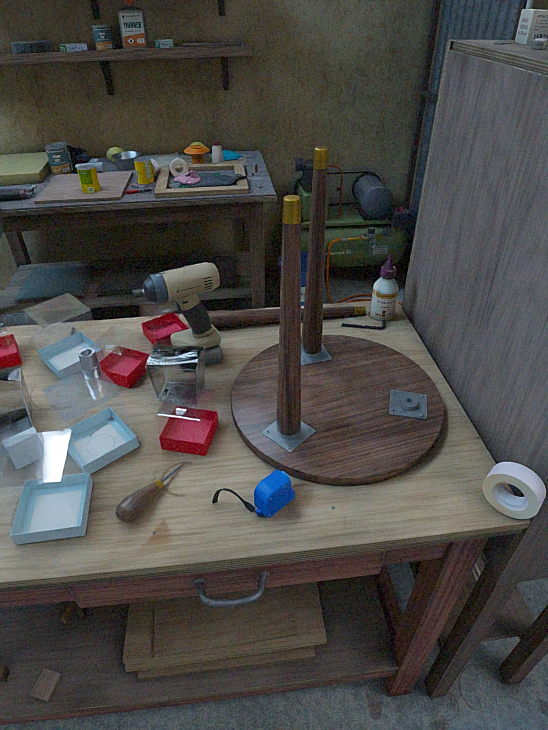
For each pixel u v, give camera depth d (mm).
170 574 699
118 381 972
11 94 2339
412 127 2670
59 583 681
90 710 1084
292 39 2344
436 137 965
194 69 2374
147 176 2187
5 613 1242
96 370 794
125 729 1206
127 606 1260
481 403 877
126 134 2520
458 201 900
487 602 916
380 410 886
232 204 2139
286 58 2392
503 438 812
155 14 2215
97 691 1102
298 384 763
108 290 2479
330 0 2261
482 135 797
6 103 2360
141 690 1105
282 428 815
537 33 799
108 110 2439
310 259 878
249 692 1145
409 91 2552
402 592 1486
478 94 797
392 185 2863
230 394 956
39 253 2859
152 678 1120
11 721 1100
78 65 2302
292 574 772
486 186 800
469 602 989
